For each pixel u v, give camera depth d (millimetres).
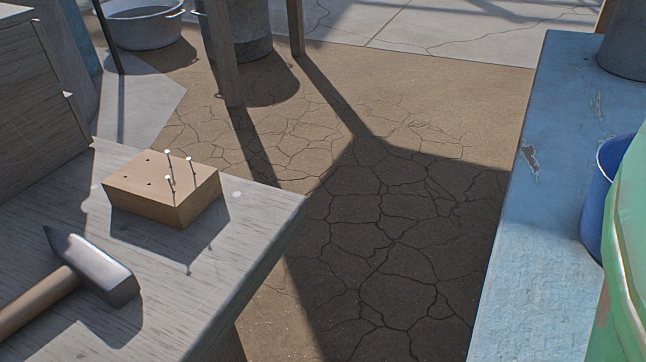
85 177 481
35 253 394
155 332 325
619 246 103
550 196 500
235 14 1817
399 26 2229
